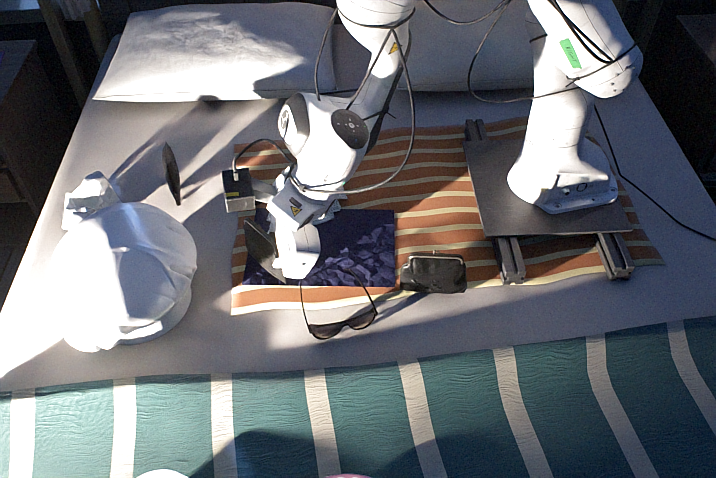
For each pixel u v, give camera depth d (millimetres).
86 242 1048
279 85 1556
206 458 996
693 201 1369
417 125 1559
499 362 1057
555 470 975
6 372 1110
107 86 1551
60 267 1053
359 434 1018
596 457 988
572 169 1240
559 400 1051
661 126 1545
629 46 997
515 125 1549
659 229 1315
